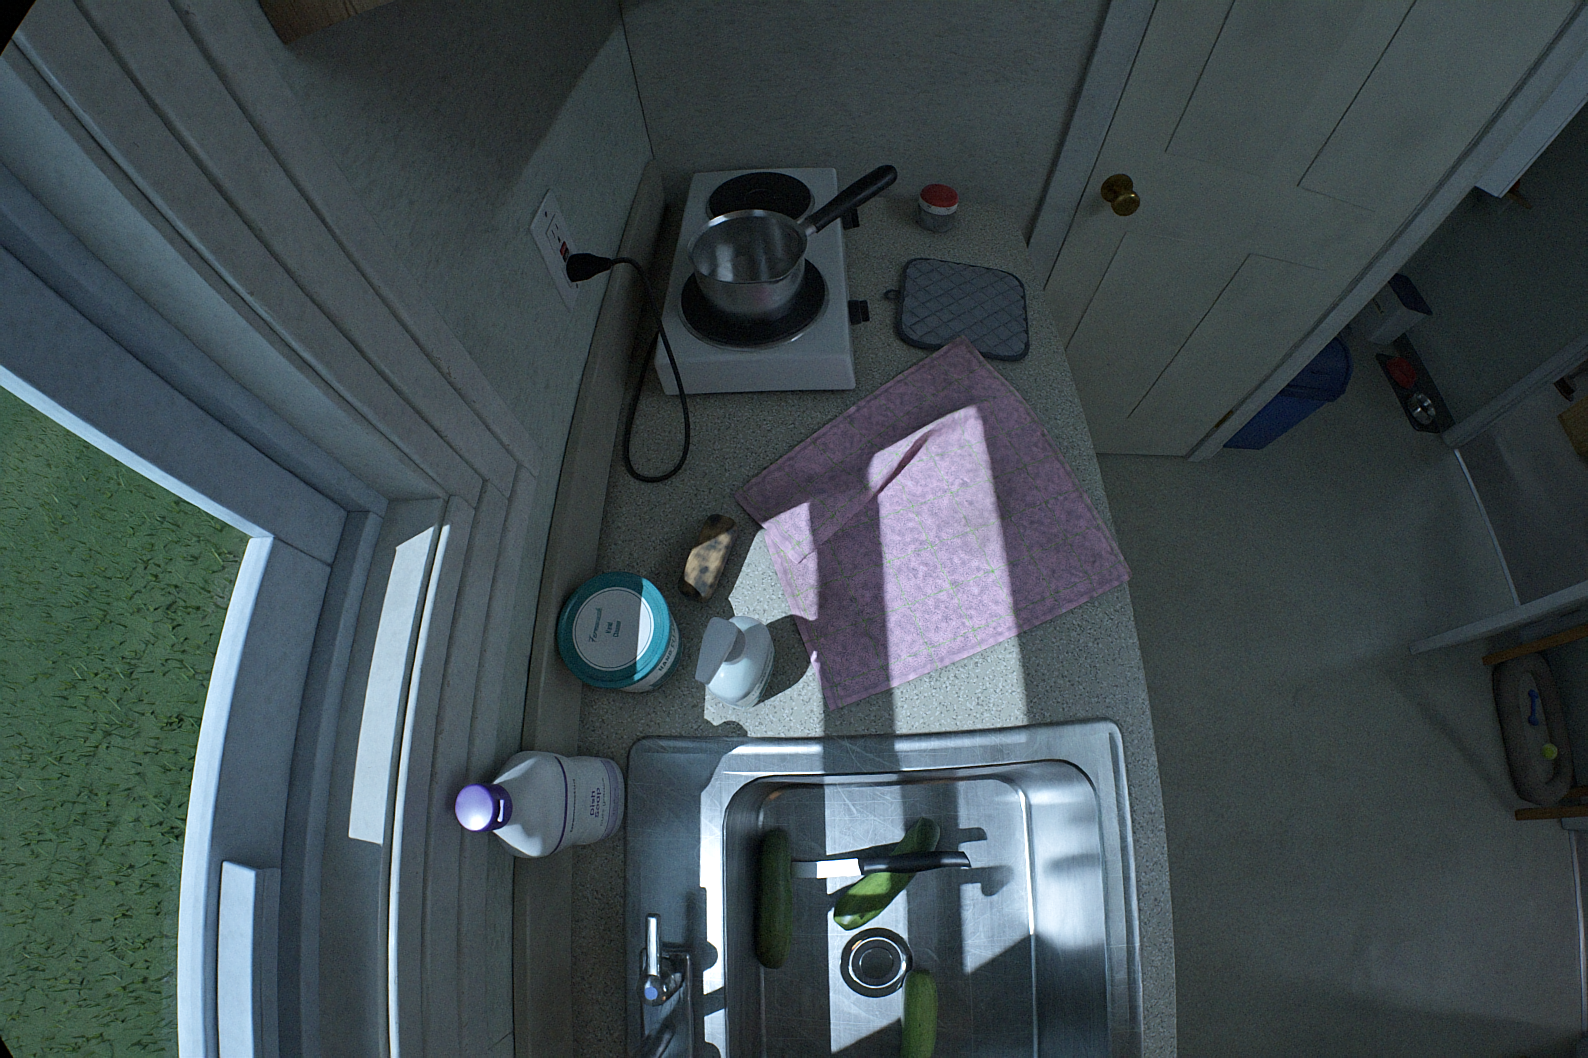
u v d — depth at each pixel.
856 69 0.675
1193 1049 1.018
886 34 0.623
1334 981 1.044
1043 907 0.573
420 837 0.278
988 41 0.624
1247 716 1.379
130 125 0.094
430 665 0.312
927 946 0.581
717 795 0.499
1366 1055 0.929
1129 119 0.712
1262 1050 0.990
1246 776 1.310
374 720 0.282
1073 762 0.509
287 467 0.265
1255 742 1.347
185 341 0.173
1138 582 1.546
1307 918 1.131
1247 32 0.534
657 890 0.462
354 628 0.304
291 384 0.218
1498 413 1.532
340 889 0.240
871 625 0.563
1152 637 1.480
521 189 0.414
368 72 0.213
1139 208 0.872
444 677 0.325
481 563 0.373
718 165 0.823
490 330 0.394
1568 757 1.119
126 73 0.086
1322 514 1.647
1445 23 0.405
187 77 0.108
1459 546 1.601
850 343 0.650
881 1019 0.545
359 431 0.263
